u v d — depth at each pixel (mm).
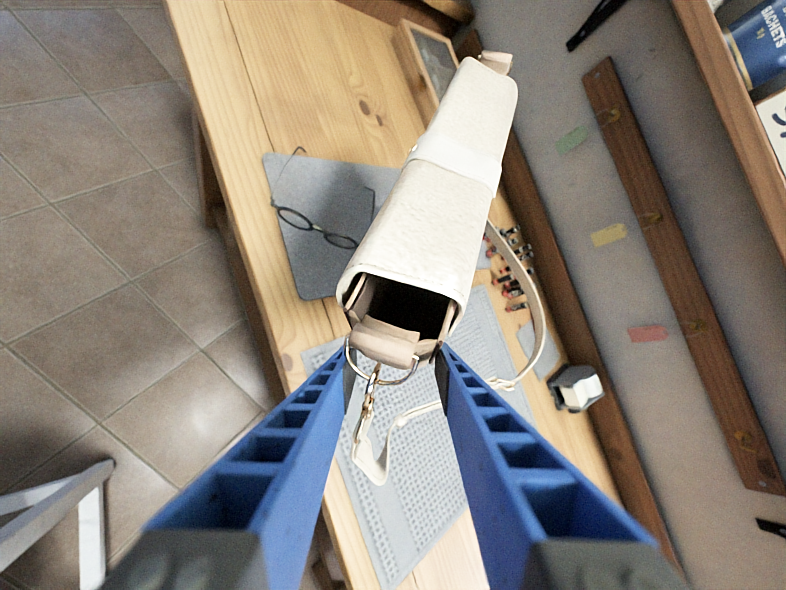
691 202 503
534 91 656
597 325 669
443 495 425
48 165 847
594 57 559
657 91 503
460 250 127
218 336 982
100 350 815
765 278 459
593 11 519
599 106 556
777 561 525
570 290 678
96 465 722
